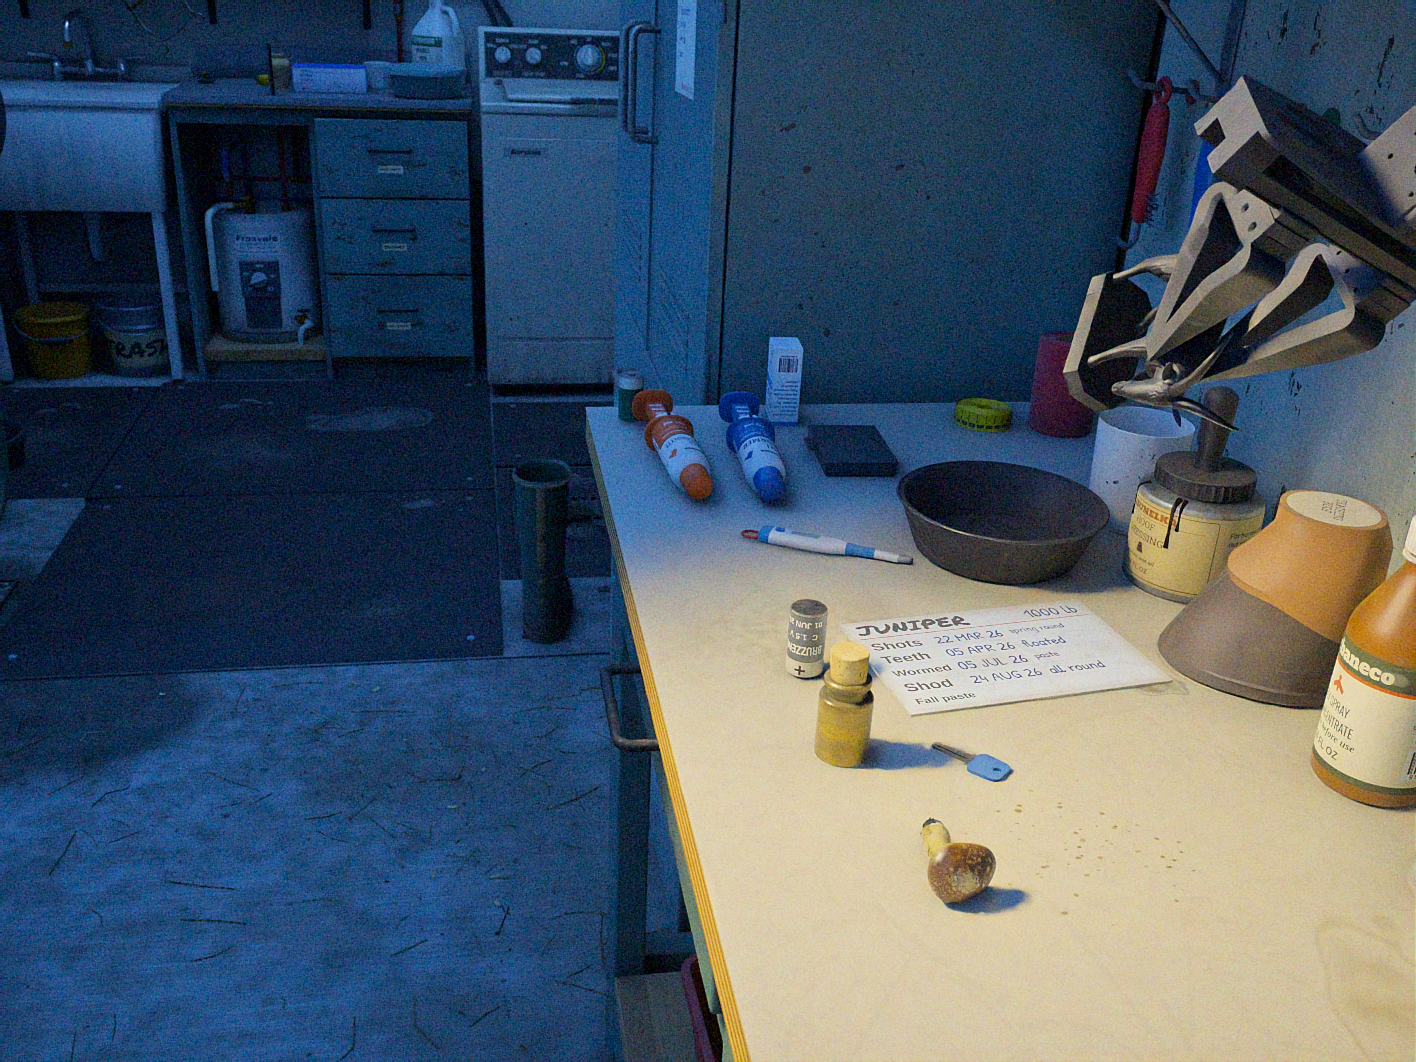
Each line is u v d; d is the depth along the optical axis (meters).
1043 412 1.370
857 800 0.766
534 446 3.772
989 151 1.395
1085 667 0.920
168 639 2.659
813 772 0.790
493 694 2.542
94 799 2.178
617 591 1.331
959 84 1.360
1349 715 0.774
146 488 3.363
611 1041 1.654
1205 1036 0.607
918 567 1.064
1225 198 0.523
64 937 1.879
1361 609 0.770
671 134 1.613
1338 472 1.082
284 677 2.563
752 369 1.452
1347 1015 0.624
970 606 1.004
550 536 2.637
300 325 4.283
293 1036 1.731
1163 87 1.273
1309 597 0.858
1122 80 1.388
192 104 3.813
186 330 4.637
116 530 3.123
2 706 2.421
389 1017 1.770
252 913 1.945
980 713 0.861
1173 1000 0.628
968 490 1.154
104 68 4.185
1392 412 1.015
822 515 1.153
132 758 2.291
